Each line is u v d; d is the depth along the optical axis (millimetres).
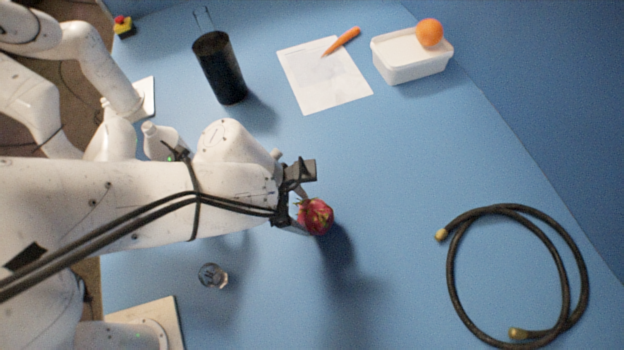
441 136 776
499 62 730
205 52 789
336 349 553
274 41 1010
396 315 576
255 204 331
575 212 629
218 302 611
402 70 811
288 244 666
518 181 697
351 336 563
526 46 623
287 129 820
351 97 860
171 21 1145
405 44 861
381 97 853
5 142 2076
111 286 635
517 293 570
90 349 378
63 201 180
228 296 617
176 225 263
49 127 452
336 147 781
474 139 765
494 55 738
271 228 687
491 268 603
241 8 1137
